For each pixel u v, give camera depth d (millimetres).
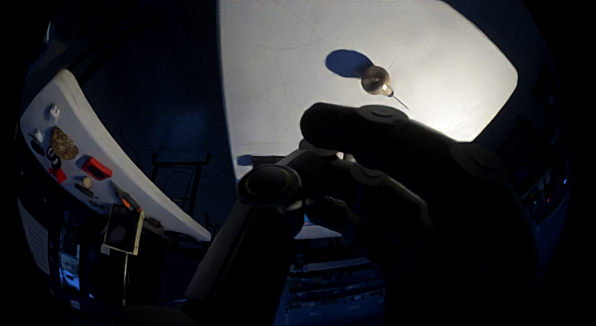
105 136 325
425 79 247
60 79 155
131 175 431
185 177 1623
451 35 179
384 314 65
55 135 217
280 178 79
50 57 347
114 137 1094
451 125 338
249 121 306
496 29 518
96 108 847
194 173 1575
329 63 230
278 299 53
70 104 200
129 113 950
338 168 94
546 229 1049
